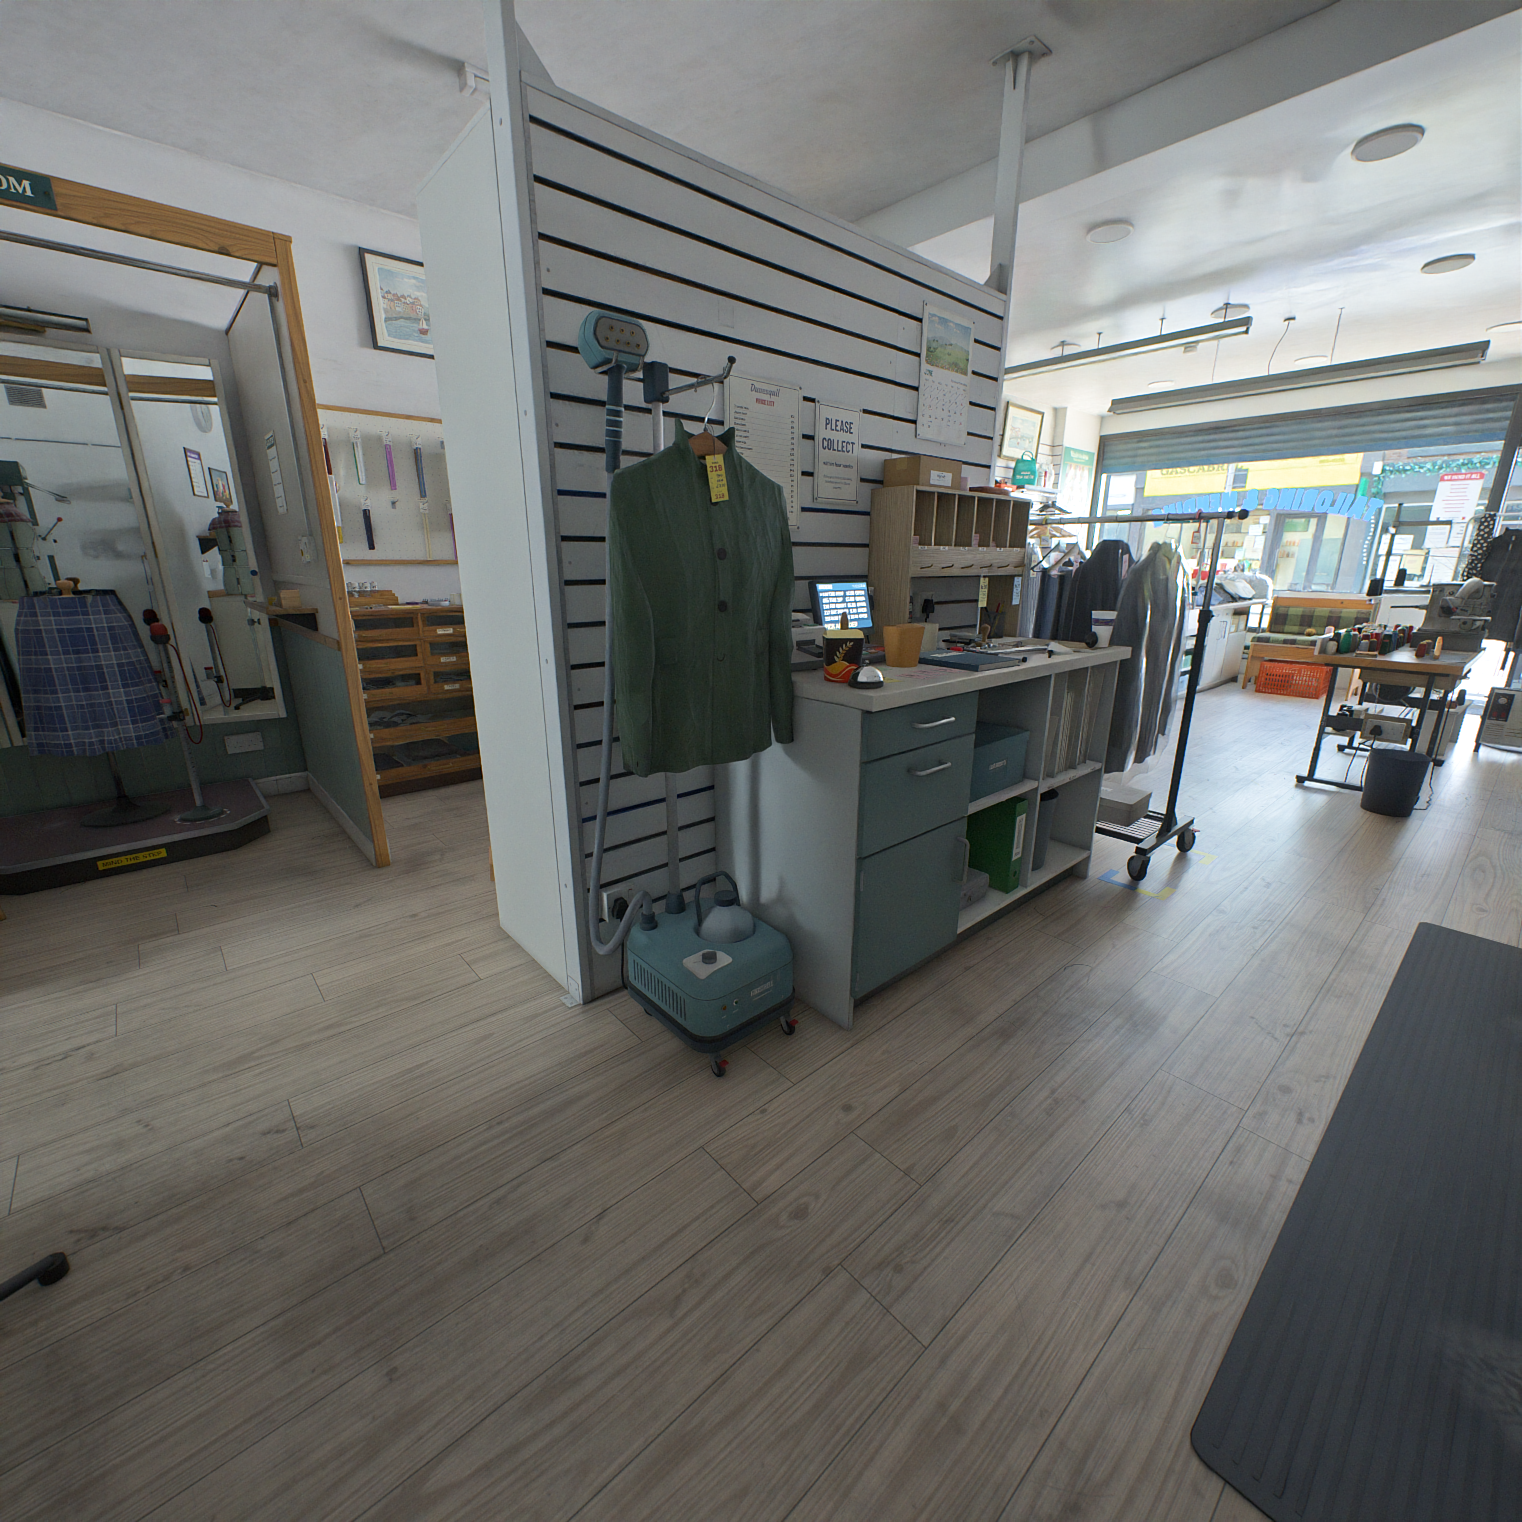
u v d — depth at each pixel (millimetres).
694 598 1479
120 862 2718
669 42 2309
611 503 1355
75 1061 1715
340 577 2491
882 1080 1664
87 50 2356
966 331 2413
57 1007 1920
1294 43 2215
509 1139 1490
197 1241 1265
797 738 1774
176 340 3046
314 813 3383
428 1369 1067
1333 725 3765
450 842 3045
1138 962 2157
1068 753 2481
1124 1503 919
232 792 3309
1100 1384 1052
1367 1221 1307
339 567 2483
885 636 1976
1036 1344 1105
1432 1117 1552
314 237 3280
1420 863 2875
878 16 2193
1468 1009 1929
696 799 2057
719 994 1618
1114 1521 902
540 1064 1711
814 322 1994
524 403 1543
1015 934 2316
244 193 3090
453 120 2725
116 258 2041
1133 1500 922
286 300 2234
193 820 2936
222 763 3466
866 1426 999
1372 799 3444
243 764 3524
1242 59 2315
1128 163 2615
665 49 2340
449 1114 1556
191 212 2051
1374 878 2737
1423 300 4555
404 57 2383
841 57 2374
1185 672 6441
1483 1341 1106
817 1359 1083
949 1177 1403
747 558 1549
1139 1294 1181
